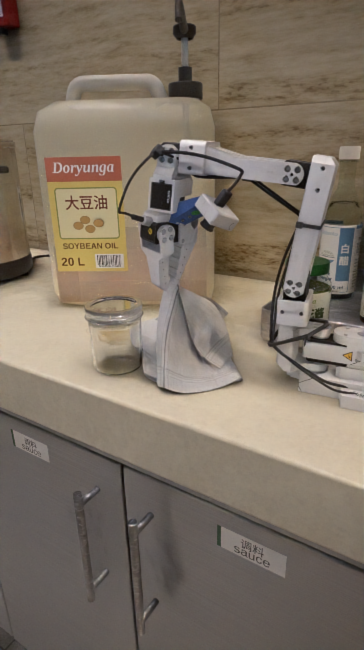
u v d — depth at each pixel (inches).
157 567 24.36
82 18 39.60
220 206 18.42
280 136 33.64
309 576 18.63
